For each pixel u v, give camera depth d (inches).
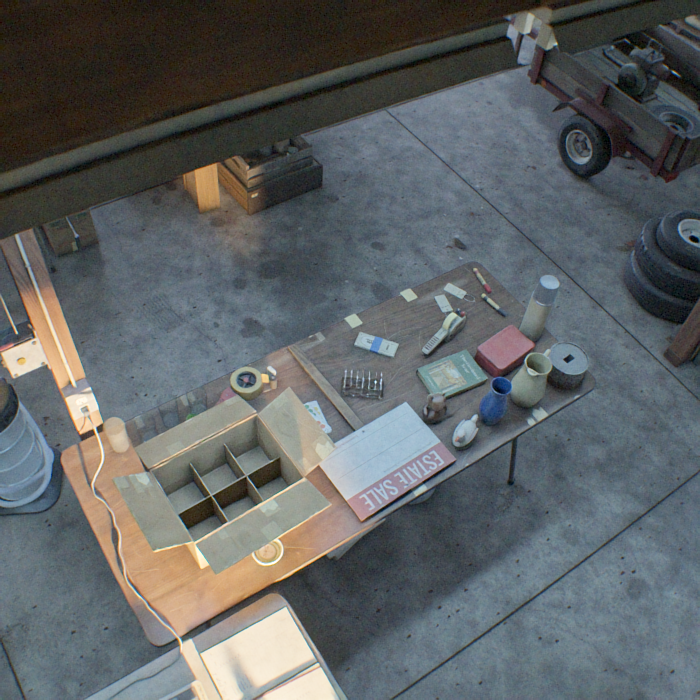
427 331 112.52
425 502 126.71
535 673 109.72
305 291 154.94
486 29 59.69
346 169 181.21
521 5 26.16
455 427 102.11
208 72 20.73
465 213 174.40
